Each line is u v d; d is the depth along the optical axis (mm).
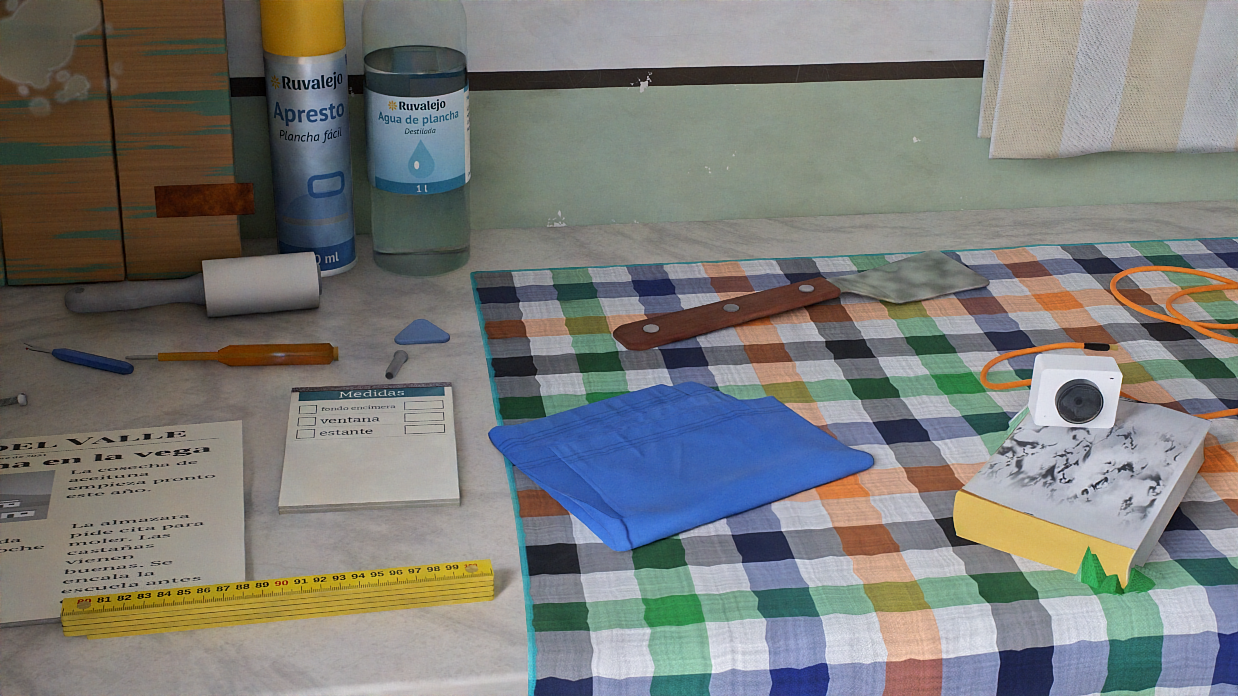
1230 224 1440
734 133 1399
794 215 1441
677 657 863
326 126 1249
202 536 952
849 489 1021
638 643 868
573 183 1396
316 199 1270
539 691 850
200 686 836
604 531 965
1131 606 908
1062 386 1024
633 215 1417
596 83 1360
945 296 1286
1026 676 890
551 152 1380
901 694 879
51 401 1105
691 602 902
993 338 1220
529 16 1327
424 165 1253
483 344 1193
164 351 1175
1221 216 1457
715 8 1348
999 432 1081
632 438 1056
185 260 1277
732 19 1354
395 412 1088
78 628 865
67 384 1127
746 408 1099
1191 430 1039
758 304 1234
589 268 1321
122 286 1202
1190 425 1045
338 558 943
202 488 1000
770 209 1435
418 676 847
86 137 1243
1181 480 1013
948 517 993
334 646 869
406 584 893
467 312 1245
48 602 890
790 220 1427
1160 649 901
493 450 1058
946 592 915
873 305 1268
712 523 982
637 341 1186
